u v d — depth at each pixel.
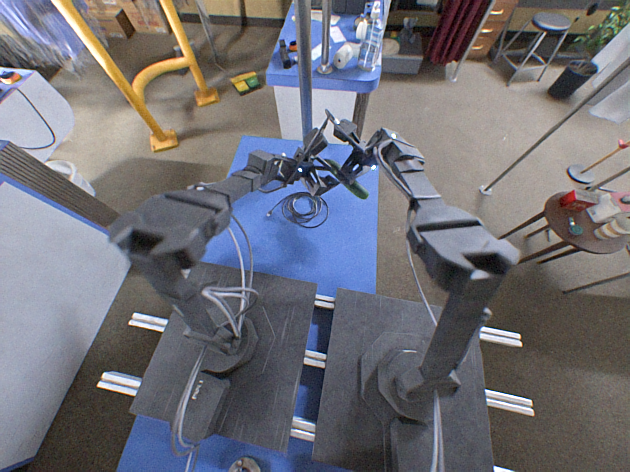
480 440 0.507
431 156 2.108
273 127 2.297
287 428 0.520
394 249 1.724
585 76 2.172
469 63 2.707
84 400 1.349
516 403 0.543
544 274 1.629
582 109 2.344
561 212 1.303
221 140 2.230
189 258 0.265
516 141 2.172
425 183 0.396
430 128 2.261
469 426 0.517
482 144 2.162
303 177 0.622
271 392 0.549
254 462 0.520
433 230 0.340
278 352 0.585
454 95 2.467
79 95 2.548
